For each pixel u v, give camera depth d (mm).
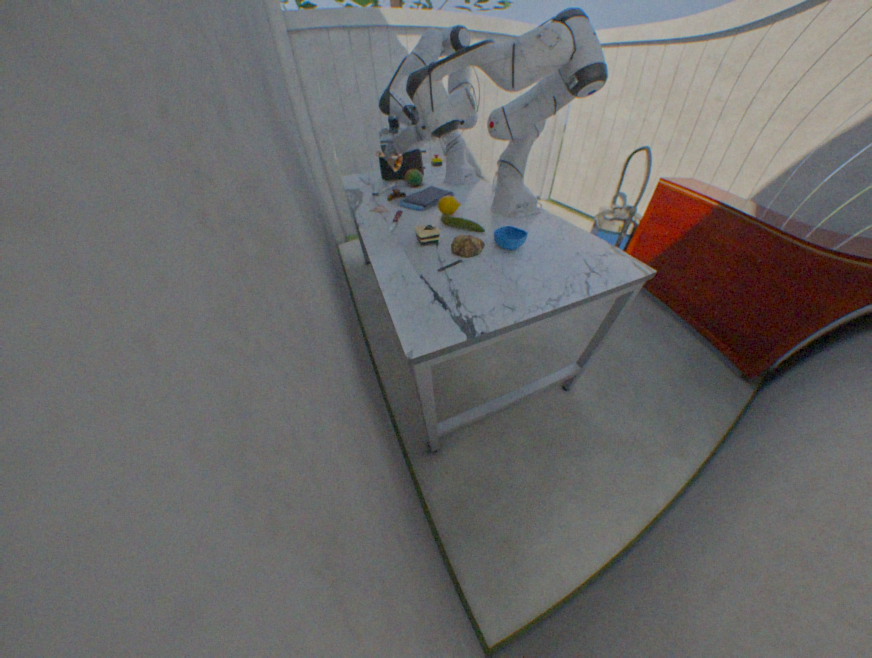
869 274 648
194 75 118
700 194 1181
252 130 250
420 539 447
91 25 57
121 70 62
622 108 1965
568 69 491
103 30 60
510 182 911
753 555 341
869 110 901
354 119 1884
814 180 1055
